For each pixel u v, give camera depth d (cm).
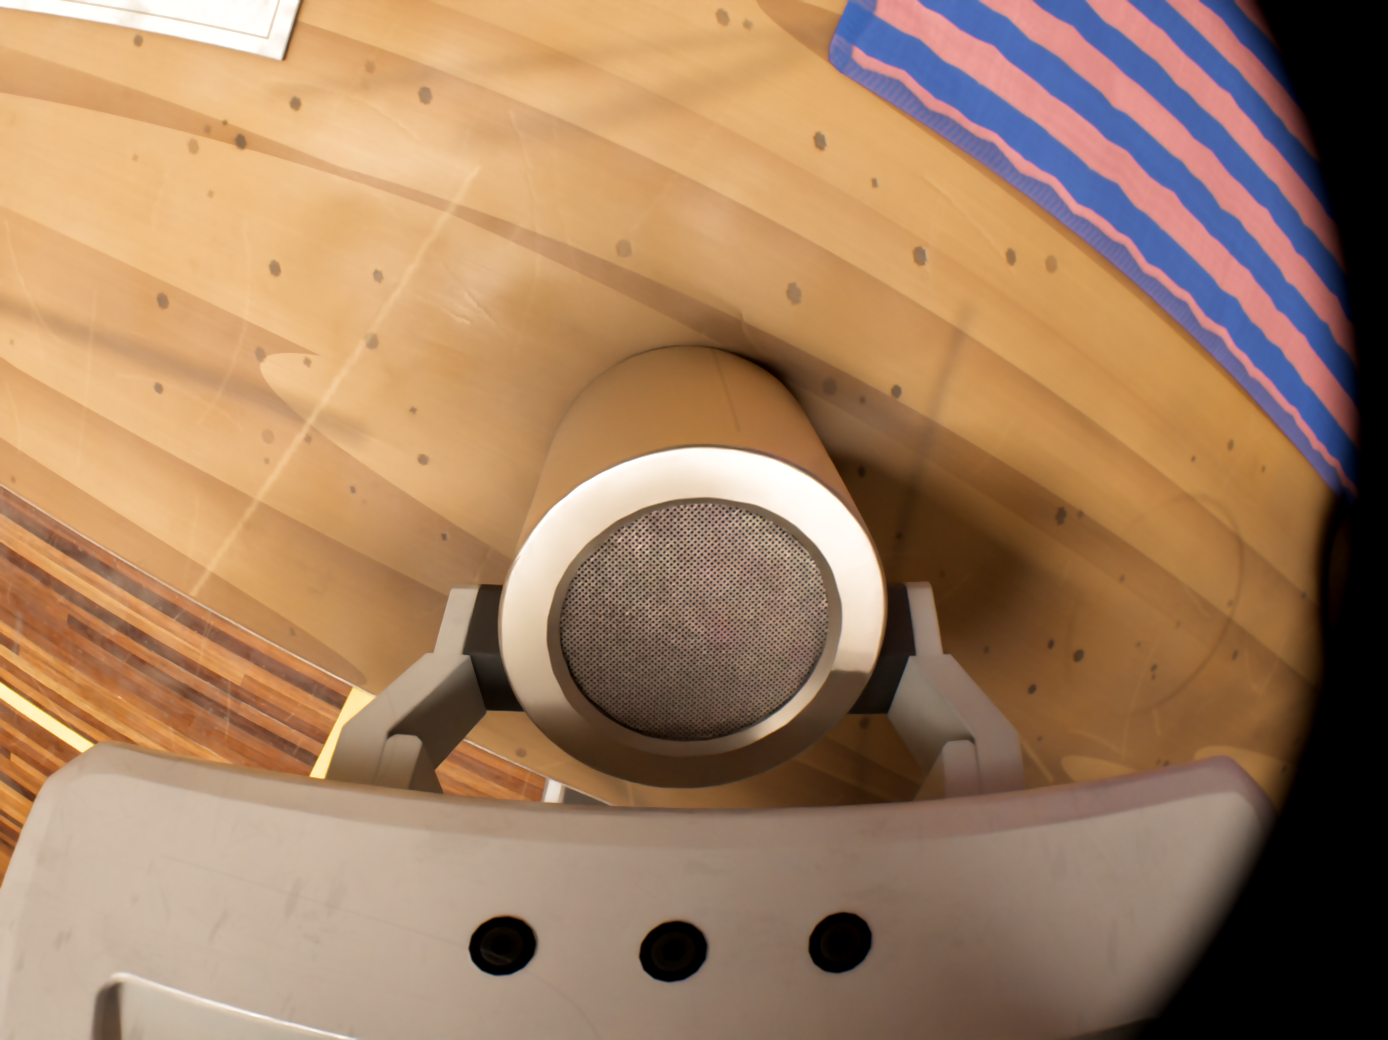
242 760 145.2
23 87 19.0
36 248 20.3
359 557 20.5
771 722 12.3
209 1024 9.2
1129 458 14.6
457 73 16.5
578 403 16.9
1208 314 12.8
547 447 18.4
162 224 19.2
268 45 17.1
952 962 7.2
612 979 8.5
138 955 9.9
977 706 10.4
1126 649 15.7
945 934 7.5
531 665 12.9
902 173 14.6
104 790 12.2
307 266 18.6
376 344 18.7
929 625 11.9
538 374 18.0
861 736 18.5
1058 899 7.1
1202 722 15.3
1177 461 14.1
